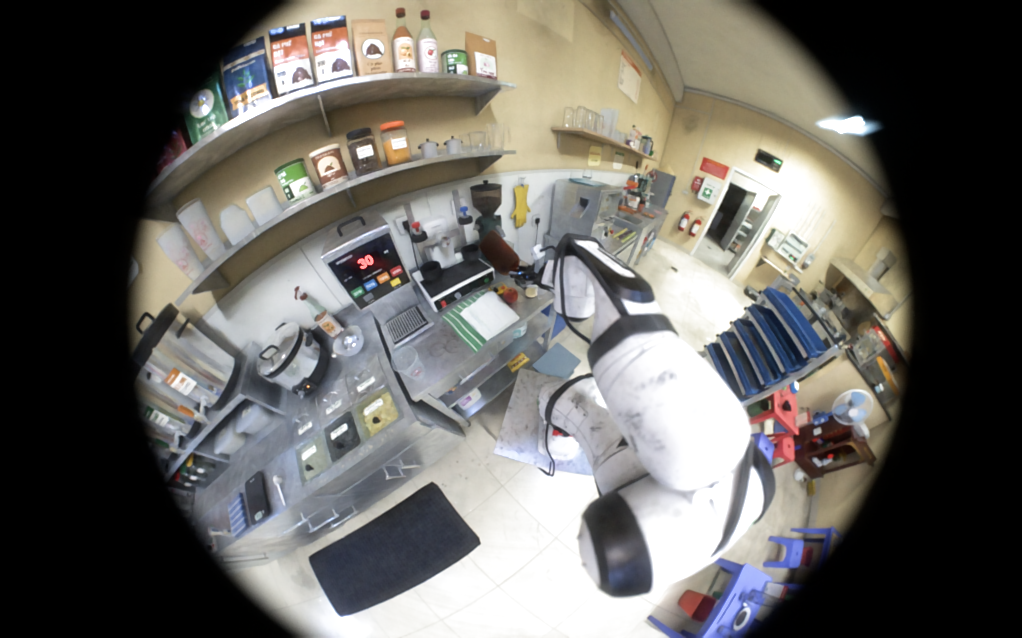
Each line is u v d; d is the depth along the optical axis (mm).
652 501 92
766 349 841
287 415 410
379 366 617
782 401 684
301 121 209
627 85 935
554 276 381
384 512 720
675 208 2971
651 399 114
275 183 261
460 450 1099
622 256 1604
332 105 231
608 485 188
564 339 1754
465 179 807
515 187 1025
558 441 547
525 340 1092
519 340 1092
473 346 701
